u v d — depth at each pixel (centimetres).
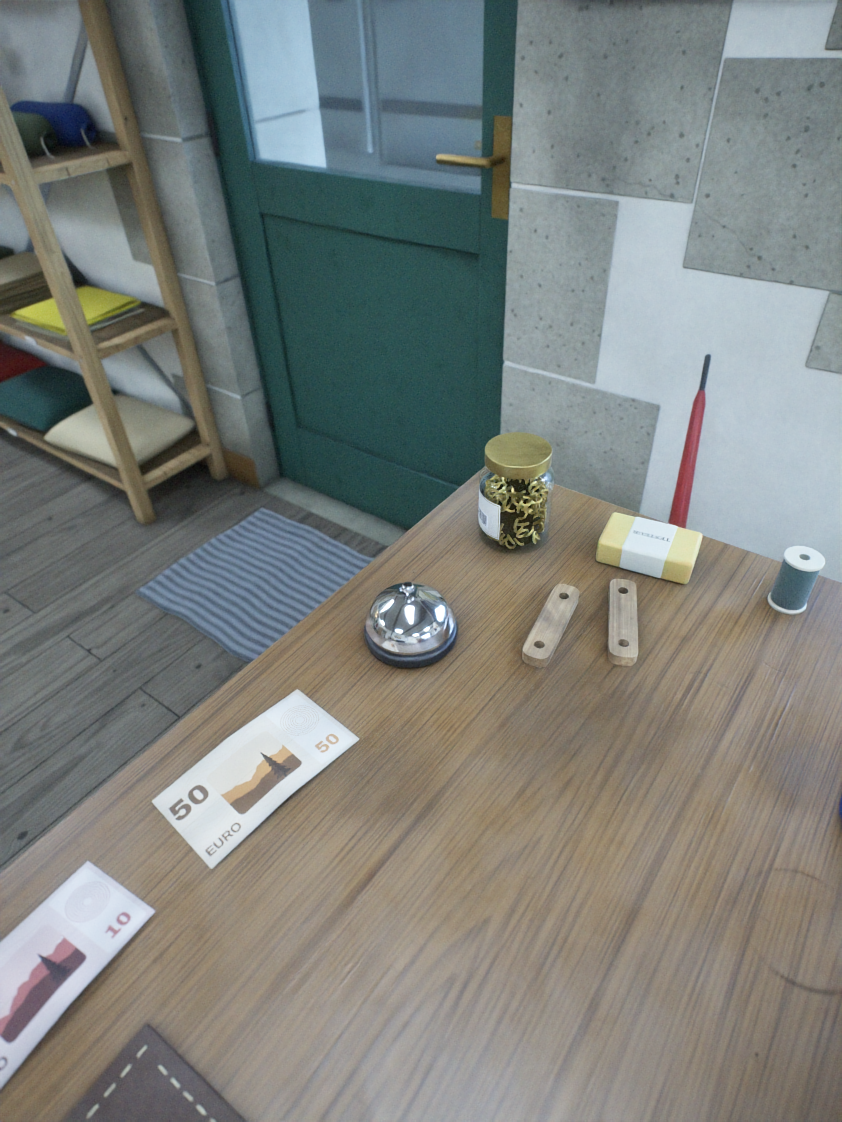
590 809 51.7
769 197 111.9
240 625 197.9
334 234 181.8
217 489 250.6
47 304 221.1
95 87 190.9
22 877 49.9
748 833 49.9
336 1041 41.5
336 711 59.4
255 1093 39.9
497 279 159.0
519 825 51.0
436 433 197.7
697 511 149.2
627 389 143.8
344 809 52.5
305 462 241.1
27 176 172.2
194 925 46.8
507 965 44.1
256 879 48.9
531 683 60.7
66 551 227.4
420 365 187.8
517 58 123.2
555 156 127.9
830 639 63.1
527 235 138.9
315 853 50.1
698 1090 39.2
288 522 232.5
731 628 64.6
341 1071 40.5
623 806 51.8
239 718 59.3
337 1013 42.6
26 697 182.4
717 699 58.7
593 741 56.1
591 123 121.5
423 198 159.5
